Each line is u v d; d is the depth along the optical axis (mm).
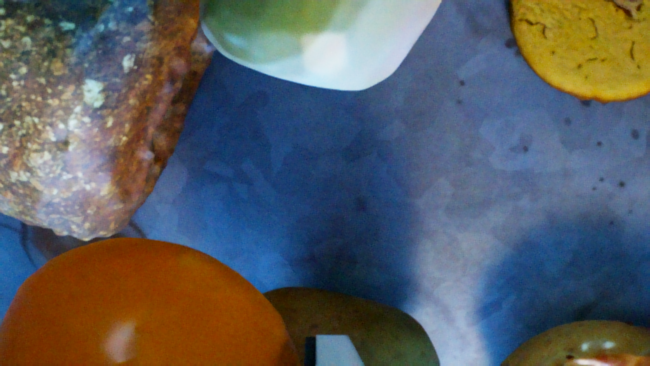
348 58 131
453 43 170
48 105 151
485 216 183
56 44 141
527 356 169
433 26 171
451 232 189
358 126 191
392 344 157
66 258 94
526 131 170
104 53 149
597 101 155
